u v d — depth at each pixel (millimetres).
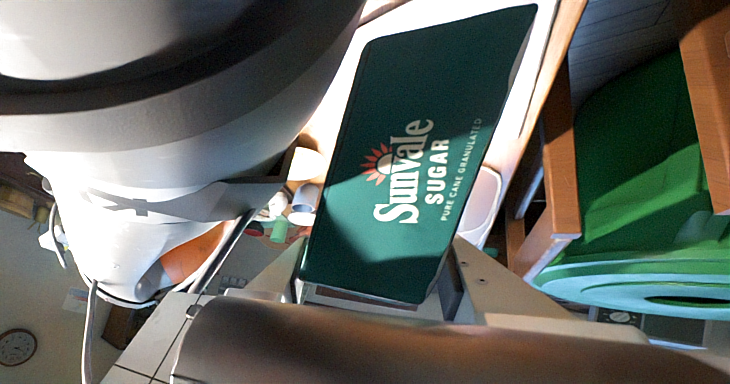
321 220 96
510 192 786
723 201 325
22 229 1888
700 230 610
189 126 51
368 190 87
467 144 75
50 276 2069
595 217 775
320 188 808
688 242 625
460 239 87
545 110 507
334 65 67
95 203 105
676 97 721
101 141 54
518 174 785
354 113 89
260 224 1247
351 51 409
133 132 51
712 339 1045
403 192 82
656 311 841
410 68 81
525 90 391
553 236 467
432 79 78
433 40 78
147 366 71
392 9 347
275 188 98
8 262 1860
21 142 58
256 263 2597
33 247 1955
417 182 80
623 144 781
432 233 79
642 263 680
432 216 79
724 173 326
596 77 875
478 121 73
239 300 58
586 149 870
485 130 73
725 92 337
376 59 86
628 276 715
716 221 592
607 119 837
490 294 68
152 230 125
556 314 59
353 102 90
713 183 336
